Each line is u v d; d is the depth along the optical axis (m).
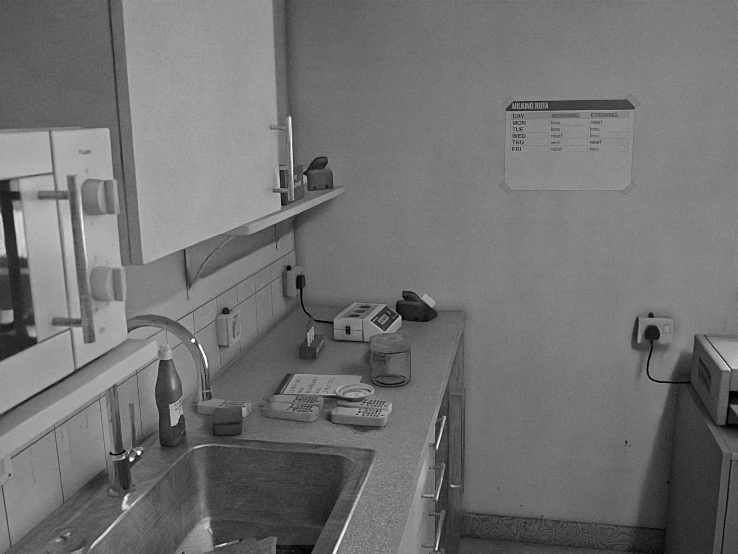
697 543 2.229
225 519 1.650
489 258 2.645
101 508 1.369
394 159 2.637
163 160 1.060
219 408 1.755
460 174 2.602
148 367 1.697
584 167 2.511
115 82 0.966
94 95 0.971
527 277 2.632
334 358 2.202
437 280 2.700
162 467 1.528
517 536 2.835
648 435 2.666
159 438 1.623
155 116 1.033
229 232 1.721
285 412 1.760
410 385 1.972
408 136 2.610
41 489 1.320
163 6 1.046
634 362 2.620
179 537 1.550
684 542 2.402
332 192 2.438
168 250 1.083
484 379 2.744
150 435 1.724
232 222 1.319
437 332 2.442
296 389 1.937
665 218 2.495
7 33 0.977
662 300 2.555
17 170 0.691
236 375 2.072
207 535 1.588
